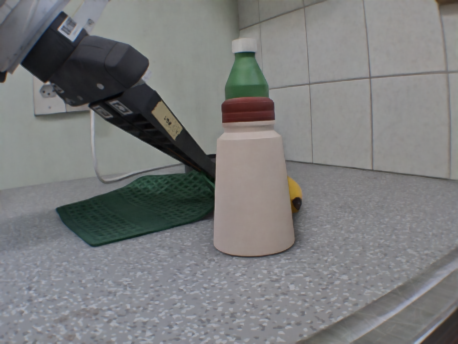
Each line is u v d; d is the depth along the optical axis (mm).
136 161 747
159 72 752
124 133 727
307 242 279
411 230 283
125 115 322
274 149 257
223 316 179
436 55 453
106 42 255
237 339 157
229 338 158
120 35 698
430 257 225
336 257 245
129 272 238
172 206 397
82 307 188
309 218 343
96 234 316
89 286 215
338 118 632
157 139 352
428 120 484
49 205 453
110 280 225
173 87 773
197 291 208
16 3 216
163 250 279
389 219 319
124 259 262
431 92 472
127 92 290
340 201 399
